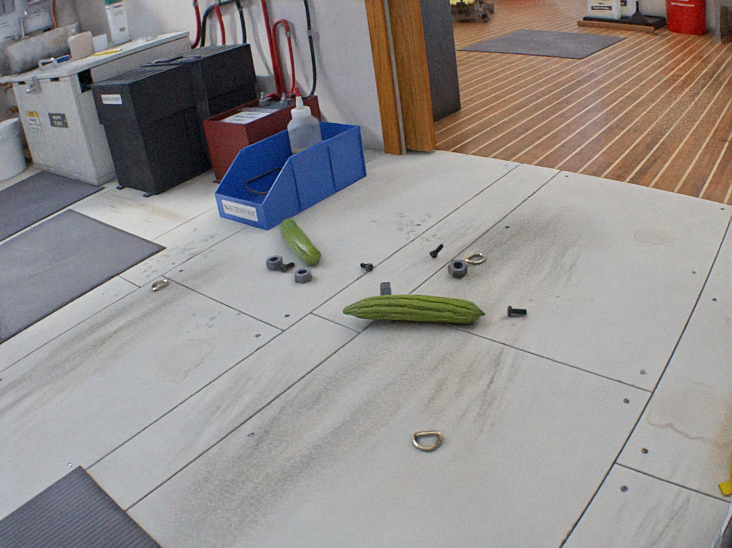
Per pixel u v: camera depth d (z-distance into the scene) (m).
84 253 1.245
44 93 1.665
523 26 3.209
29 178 1.890
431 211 1.186
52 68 1.698
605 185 1.195
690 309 0.793
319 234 1.163
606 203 1.122
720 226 0.985
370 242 1.106
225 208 1.278
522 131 1.548
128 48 1.638
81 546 0.567
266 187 1.386
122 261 1.178
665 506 0.522
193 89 1.489
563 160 1.339
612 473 0.577
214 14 1.709
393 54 1.381
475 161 1.393
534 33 2.941
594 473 0.583
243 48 1.574
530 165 1.334
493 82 2.055
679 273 0.877
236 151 1.422
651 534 0.498
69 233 1.364
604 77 2.005
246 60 1.593
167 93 1.436
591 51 2.423
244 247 1.159
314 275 1.029
